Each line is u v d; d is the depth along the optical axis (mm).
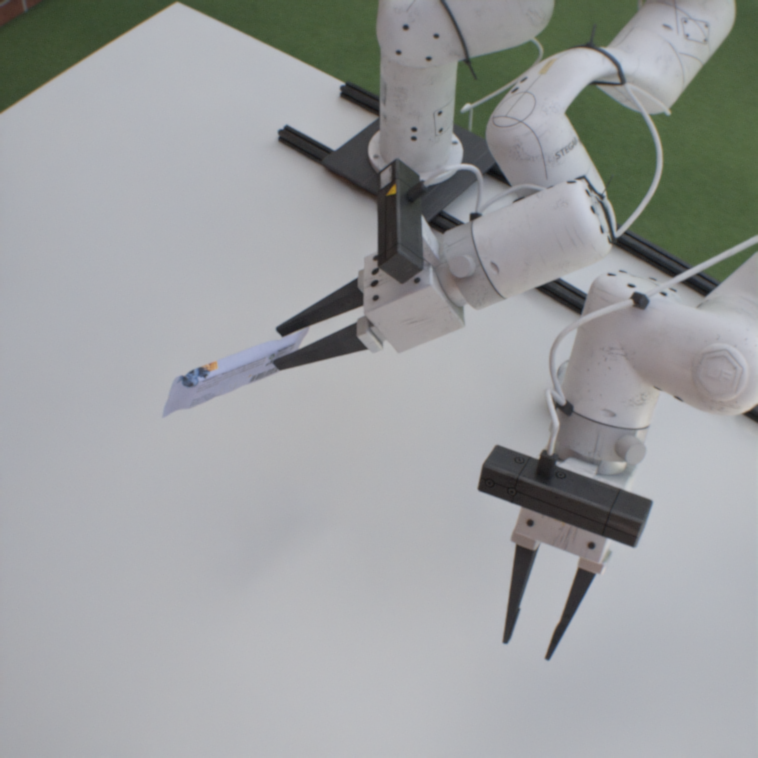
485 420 1223
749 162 2626
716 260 769
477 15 1130
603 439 808
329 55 2867
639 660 1048
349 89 1547
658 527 1139
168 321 1309
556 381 800
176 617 1077
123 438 1207
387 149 1406
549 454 770
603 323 789
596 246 897
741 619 1072
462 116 2710
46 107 1564
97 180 1463
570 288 1316
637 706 1018
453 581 1103
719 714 1010
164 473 1180
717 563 1112
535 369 1266
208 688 1031
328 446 1202
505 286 930
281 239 1391
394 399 1240
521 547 884
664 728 1003
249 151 1495
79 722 1006
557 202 896
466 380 1257
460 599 1091
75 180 1464
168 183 1457
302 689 1032
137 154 1494
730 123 2718
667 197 2540
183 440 1206
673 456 1193
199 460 1190
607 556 867
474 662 1049
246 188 1449
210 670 1043
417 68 1280
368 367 1268
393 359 1275
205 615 1079
